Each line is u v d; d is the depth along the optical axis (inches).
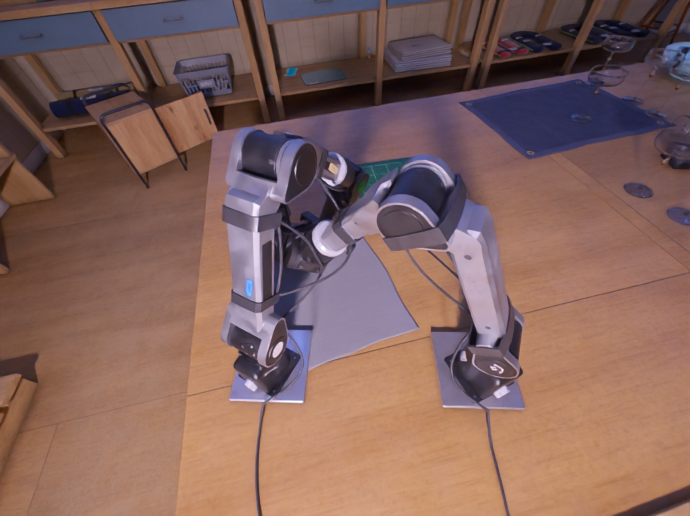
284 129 46.26
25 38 68.60
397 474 18.32
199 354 23.89
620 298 24.99
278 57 103.96
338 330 24.51
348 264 28.78
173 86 100.64
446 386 20.99
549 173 35.93
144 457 40.52
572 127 42.04
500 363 16.27
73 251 66.06
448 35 108.16
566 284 26.12
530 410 20.12
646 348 22.28
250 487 18.31
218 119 102.46
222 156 42.32
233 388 21.69
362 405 20.88
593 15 94.88
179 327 52.72
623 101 45.86
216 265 29.66
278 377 21.70
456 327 24.15
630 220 30.44
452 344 22.87
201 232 67.66
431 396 21.00
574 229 30.08
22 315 56.12
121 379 47.43
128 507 37.22
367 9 79.98
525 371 21.72
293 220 33.17
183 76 86.93
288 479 18.46
